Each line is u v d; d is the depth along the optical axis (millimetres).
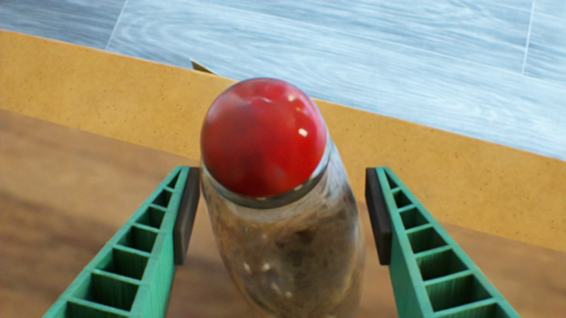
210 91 268
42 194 257
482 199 247
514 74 1091
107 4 1187
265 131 134
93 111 269
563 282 232
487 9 1132
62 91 273
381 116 260
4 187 259
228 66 1130
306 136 137
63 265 247
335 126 260
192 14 1167
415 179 251
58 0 1199
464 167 251
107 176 257
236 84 141
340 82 1107
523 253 237
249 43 1141
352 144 257
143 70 273
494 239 239
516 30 1116
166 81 271
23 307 243
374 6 1147
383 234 144
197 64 278
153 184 255
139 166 257
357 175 253
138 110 267
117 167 258
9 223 254
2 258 250
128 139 264
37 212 255
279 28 1146
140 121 266
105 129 266
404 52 1116
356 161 255
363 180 252
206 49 1143
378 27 1134
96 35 1169
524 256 236
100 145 261
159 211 149
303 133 136
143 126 265
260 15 1156
